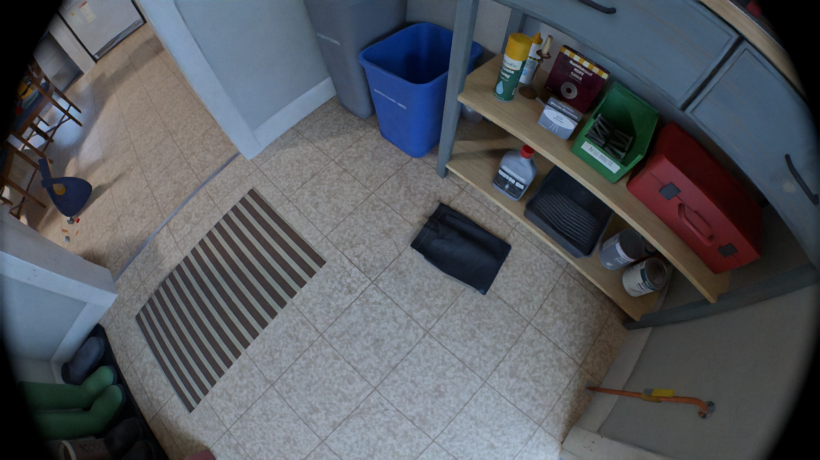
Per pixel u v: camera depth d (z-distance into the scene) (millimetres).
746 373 324
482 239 983
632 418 567
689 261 529
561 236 831
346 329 885
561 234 846
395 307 914
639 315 790
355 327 888
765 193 271
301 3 827
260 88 968
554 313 900
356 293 931
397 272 959
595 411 716
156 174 1143
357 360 848
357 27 789
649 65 320
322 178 1105
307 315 901
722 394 354
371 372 834
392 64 967
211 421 746
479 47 844
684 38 248
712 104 276
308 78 1118
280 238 1002
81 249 982
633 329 834
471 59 814
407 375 832
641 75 344
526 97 713
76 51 1562
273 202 1065
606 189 602
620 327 871
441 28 893
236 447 718
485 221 1032
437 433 761
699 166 462
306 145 1174
